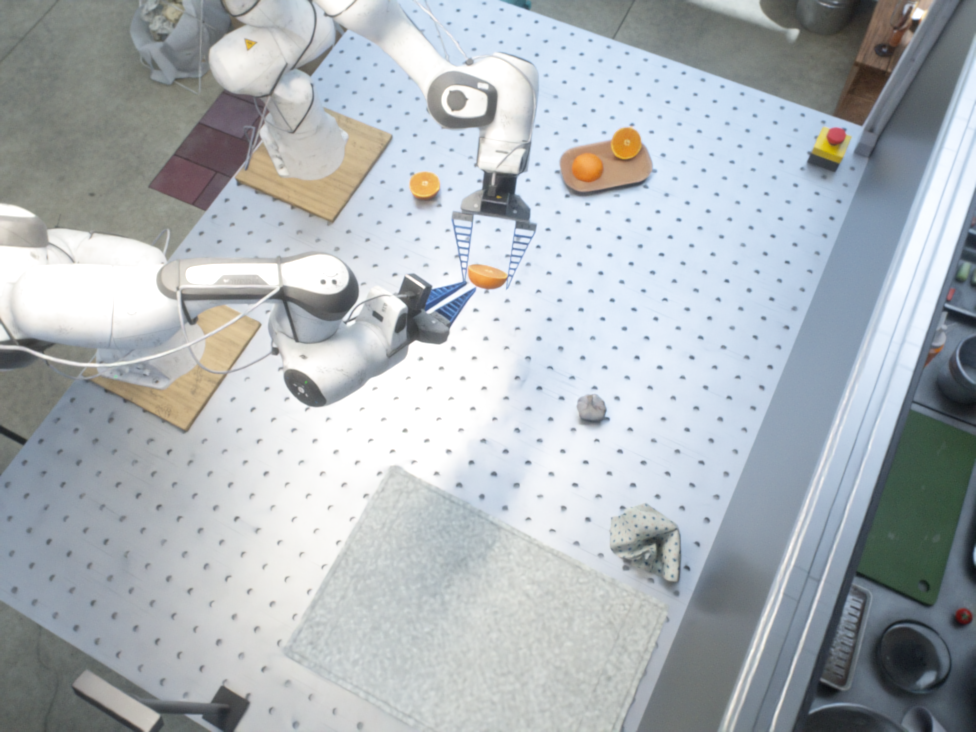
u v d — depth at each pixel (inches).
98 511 61.54
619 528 58.90
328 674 56.02
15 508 61.86
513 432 63.04
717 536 58.02
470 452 62.49
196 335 65.57
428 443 63.40
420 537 59.73
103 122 122.54
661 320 66.62
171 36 116.75
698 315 66.70
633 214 71.00
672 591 57.69
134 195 116.71
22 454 63.66
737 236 69.71
